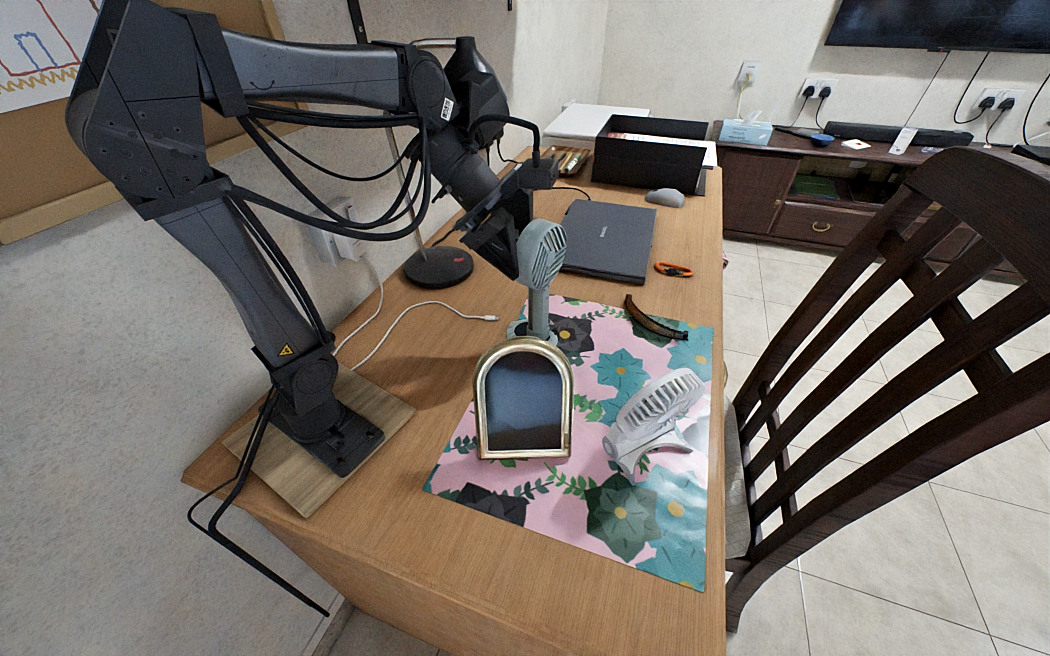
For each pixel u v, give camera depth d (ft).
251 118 1.062
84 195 1.242
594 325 2.391
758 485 4.215
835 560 3.681
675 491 1.636
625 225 3.168
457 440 1.818
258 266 1.237
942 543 3.782
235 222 1.138
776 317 6.209
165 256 1.533
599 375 2.100
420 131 1.395
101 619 1.611
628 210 3.361
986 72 6.255
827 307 2.475
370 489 1.654
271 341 1.378
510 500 1.613
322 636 3.063
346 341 2.308
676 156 3.568
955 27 5.935
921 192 1.921
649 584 1.394
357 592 2.653
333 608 3.159
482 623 1.838
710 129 7.992
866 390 5.139
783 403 4.996
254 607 2.389
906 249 1.933
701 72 7.454
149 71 0.871
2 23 1.032
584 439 1.818
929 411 4.893
